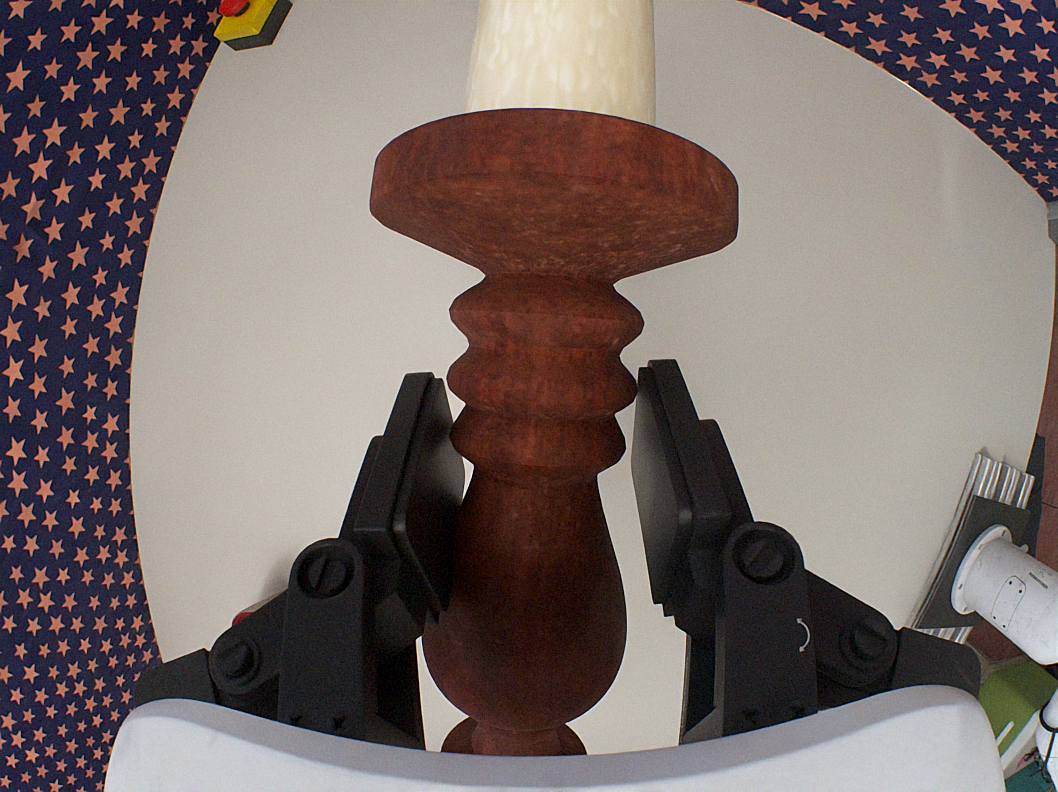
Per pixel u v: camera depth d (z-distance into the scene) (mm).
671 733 457
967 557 358
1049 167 254
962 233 350
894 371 382
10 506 240
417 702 65
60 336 307
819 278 378
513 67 66
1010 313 354
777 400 396
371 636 54
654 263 82
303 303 415
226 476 449
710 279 387
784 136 360
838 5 270
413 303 408
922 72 291
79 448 361
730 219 68
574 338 77
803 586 51
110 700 364
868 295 375
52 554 305
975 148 328
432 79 376
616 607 91
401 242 401
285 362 424
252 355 426
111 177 316
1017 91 199
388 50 373
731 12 341
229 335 426
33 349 268
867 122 346
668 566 70
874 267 370
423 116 383
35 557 274
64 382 325
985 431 378
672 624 434
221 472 449
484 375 79
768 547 59
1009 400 369
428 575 73
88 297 340
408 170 61
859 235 367
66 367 325
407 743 53
